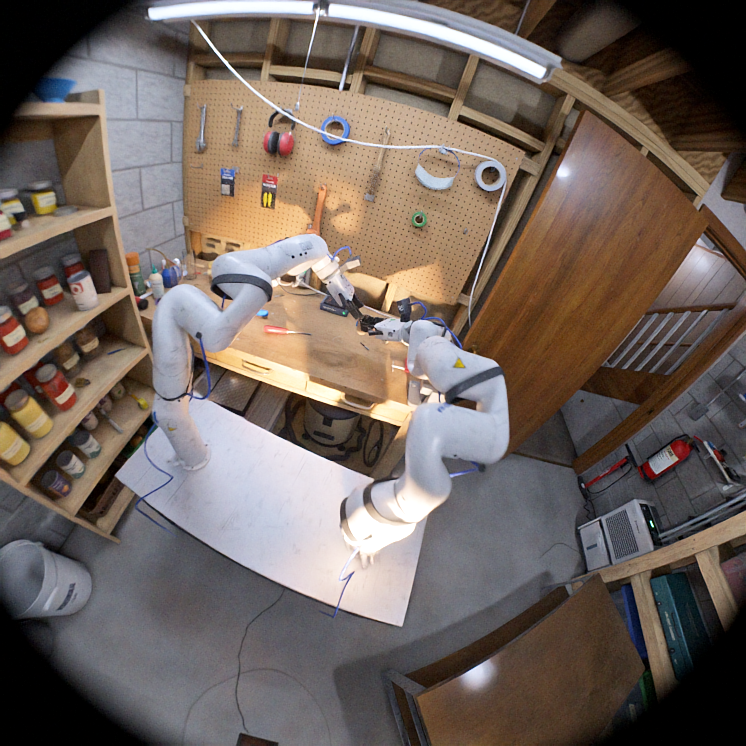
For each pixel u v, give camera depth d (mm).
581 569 1405
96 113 371
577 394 2557
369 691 780
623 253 876
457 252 1116
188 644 731
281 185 1031
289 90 759
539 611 1048
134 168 765
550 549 1502
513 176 861
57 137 407
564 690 578
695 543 719
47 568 510
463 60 688
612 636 743
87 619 614
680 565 922
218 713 565
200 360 1893
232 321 476
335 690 759
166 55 580
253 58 688
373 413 1127
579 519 1729
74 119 381
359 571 676
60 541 754
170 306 450
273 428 1602
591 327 1146
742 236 662
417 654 943
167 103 729
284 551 664
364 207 1057
